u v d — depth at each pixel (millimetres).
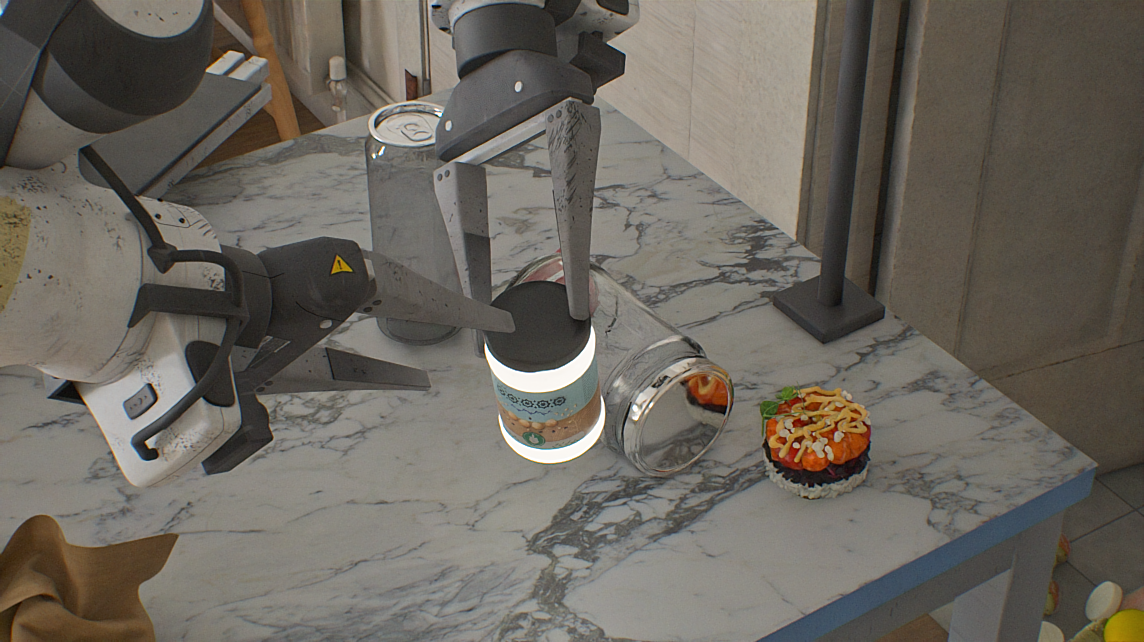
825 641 1222
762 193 2250
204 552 1216
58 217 811
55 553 1130
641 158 1602
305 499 1257
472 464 1286
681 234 1510
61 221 812
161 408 847
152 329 844
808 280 1440
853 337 1402
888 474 1280
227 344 845
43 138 803
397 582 1195
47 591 1093
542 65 1076
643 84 2452
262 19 2993
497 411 1332
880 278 2307
